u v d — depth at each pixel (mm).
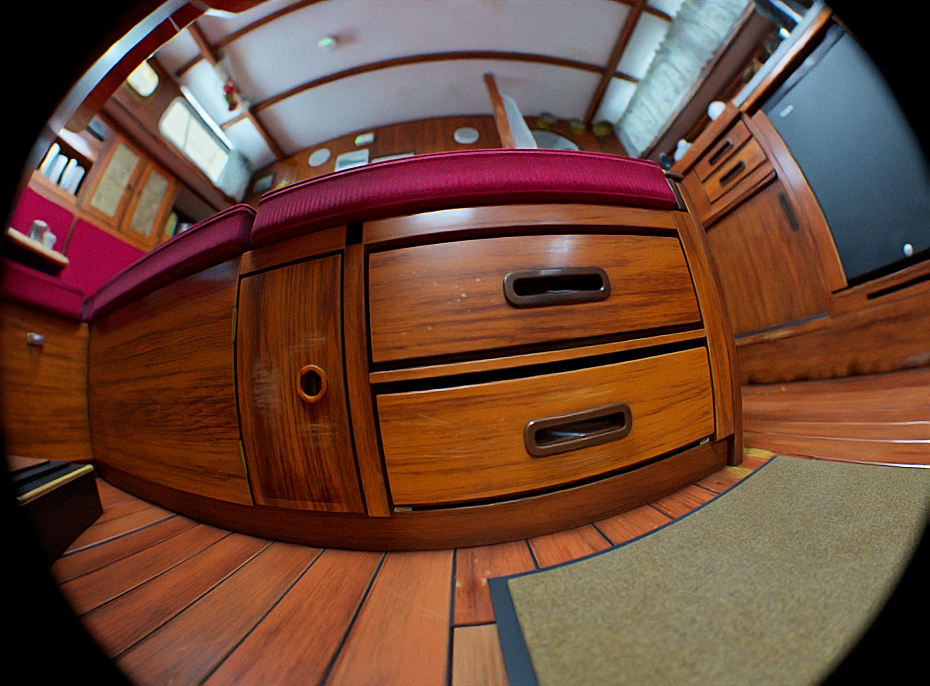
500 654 103
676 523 187
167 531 166
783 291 528
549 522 254
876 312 200
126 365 235
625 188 285
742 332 729
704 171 708
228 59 587
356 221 281
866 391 192
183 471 223
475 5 749
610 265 283
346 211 267
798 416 293
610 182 284
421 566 215
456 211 285
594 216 292
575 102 1428
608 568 160
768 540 102
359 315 265
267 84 882
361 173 275
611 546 198
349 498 237
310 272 269
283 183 1320
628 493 261
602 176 286
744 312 710
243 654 63
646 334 286
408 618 140
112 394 223
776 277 547
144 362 240
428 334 265
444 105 1464
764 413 392
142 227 674
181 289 260
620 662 70
